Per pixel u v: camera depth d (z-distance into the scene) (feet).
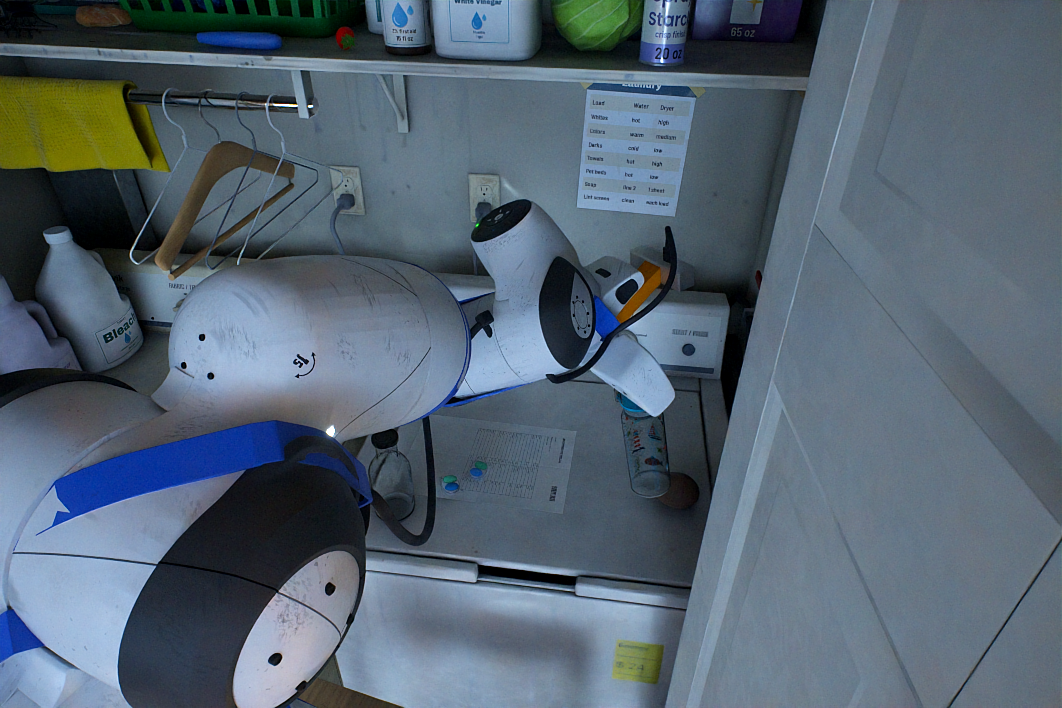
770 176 4.531
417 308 1.253
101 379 1.112
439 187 4.897
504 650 3.621
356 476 1.074
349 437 1.201
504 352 1.997
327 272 1.130
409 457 3.950
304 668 0.878
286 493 0.886
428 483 1.888
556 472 3.858
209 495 0.866
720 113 4.350
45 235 4.251
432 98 4.547
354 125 4.726
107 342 4.569
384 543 3.422
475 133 4.639
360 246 5.262
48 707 0.916
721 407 4.381
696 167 4.564
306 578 0.855
